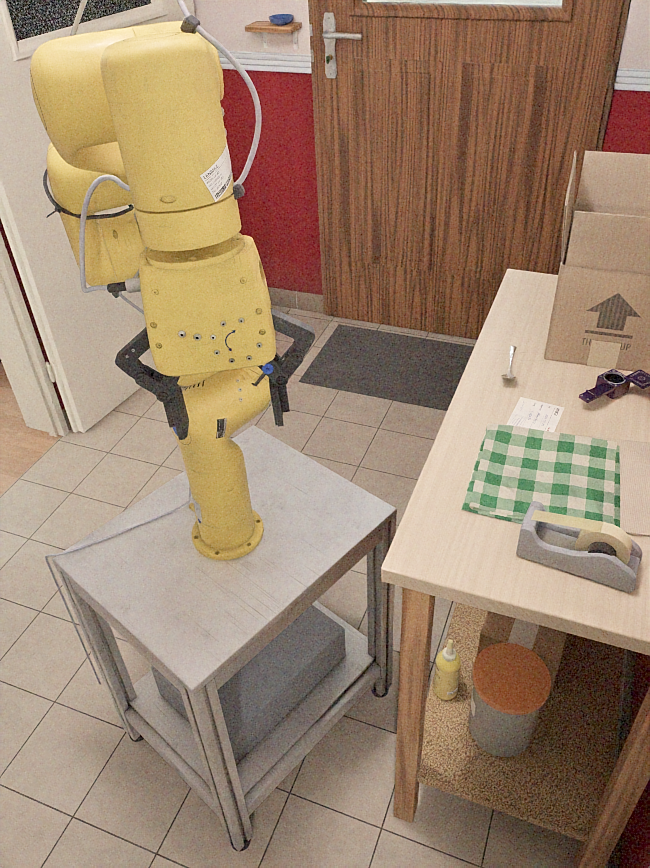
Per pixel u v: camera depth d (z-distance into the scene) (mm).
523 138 2287
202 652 1095
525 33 2117
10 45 1825
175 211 509
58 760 1591
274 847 1434
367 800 1496
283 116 2572
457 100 2298
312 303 3010
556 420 1189
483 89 2243
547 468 1095
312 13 2300
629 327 1234
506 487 1069
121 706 1508
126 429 2481
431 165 2450
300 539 1262
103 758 1590
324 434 2413
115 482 2277
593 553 912
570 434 1140
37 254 2085
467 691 1478
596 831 1212
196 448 1087
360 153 2516
